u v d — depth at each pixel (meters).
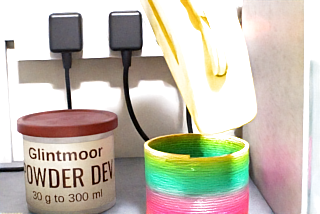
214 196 0.444
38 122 0.533
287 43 0.459
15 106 0.713
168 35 0.399
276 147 0.506
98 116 0.554
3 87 0.695
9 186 0.616
